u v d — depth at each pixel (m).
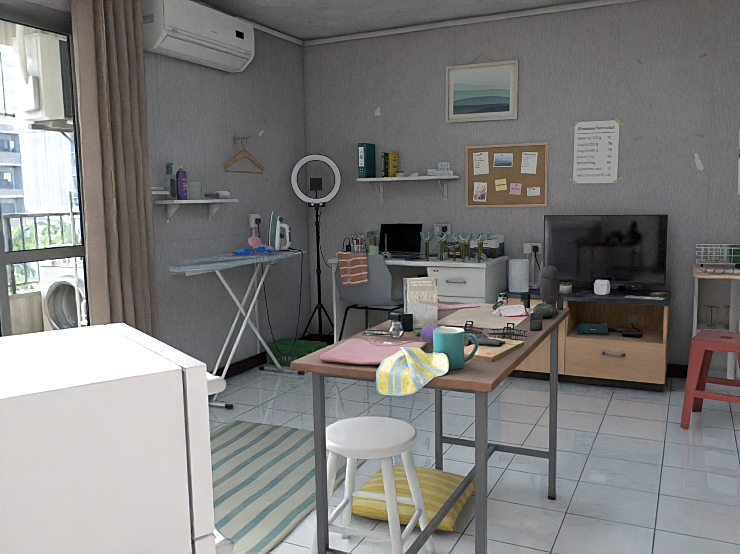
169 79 3.801
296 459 2.981
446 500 2.384
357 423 2.130
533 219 4.462
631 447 3.053
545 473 2.789
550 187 4.389
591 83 4.203
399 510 2.346
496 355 1.753
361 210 5.018
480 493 1.639
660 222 3.959
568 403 3.708
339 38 4.910
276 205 4.824
